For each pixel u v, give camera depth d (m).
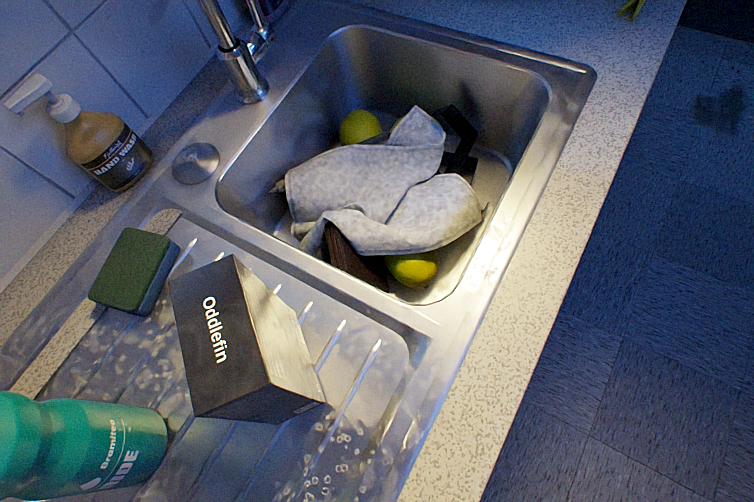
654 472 1.103
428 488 0.381
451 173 0.655
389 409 0.415
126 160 0.552
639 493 1.089
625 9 0.582
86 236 0.558
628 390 1.192
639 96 0.527
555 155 0.504
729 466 1.086
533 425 1.189
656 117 1.556
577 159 0.502
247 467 0.414
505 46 0.589
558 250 0.458
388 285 0.637
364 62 0.710
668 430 1.138
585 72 0.551
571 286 1.339
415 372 0.423
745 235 1.328
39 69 0.482
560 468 1.137
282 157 0.664
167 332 0.487
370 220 0.576
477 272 0.458
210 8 0.495
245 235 0.520
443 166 0.725
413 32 0.629
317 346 0.455
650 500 1.079
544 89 0.561
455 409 0.406
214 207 0.545
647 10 0.585
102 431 0.348
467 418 0.401
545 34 0.593
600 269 1.349
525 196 0.488
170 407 0.450
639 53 0.555
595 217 0.468
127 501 0.416
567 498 1.106
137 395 0.460
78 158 0.511
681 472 1.095
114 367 0.478
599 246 1.381
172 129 0.619
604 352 1.243
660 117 1.554
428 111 0.730
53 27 0.477
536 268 0.453
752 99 1.530
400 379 0.428
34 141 0.508
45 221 0.558
